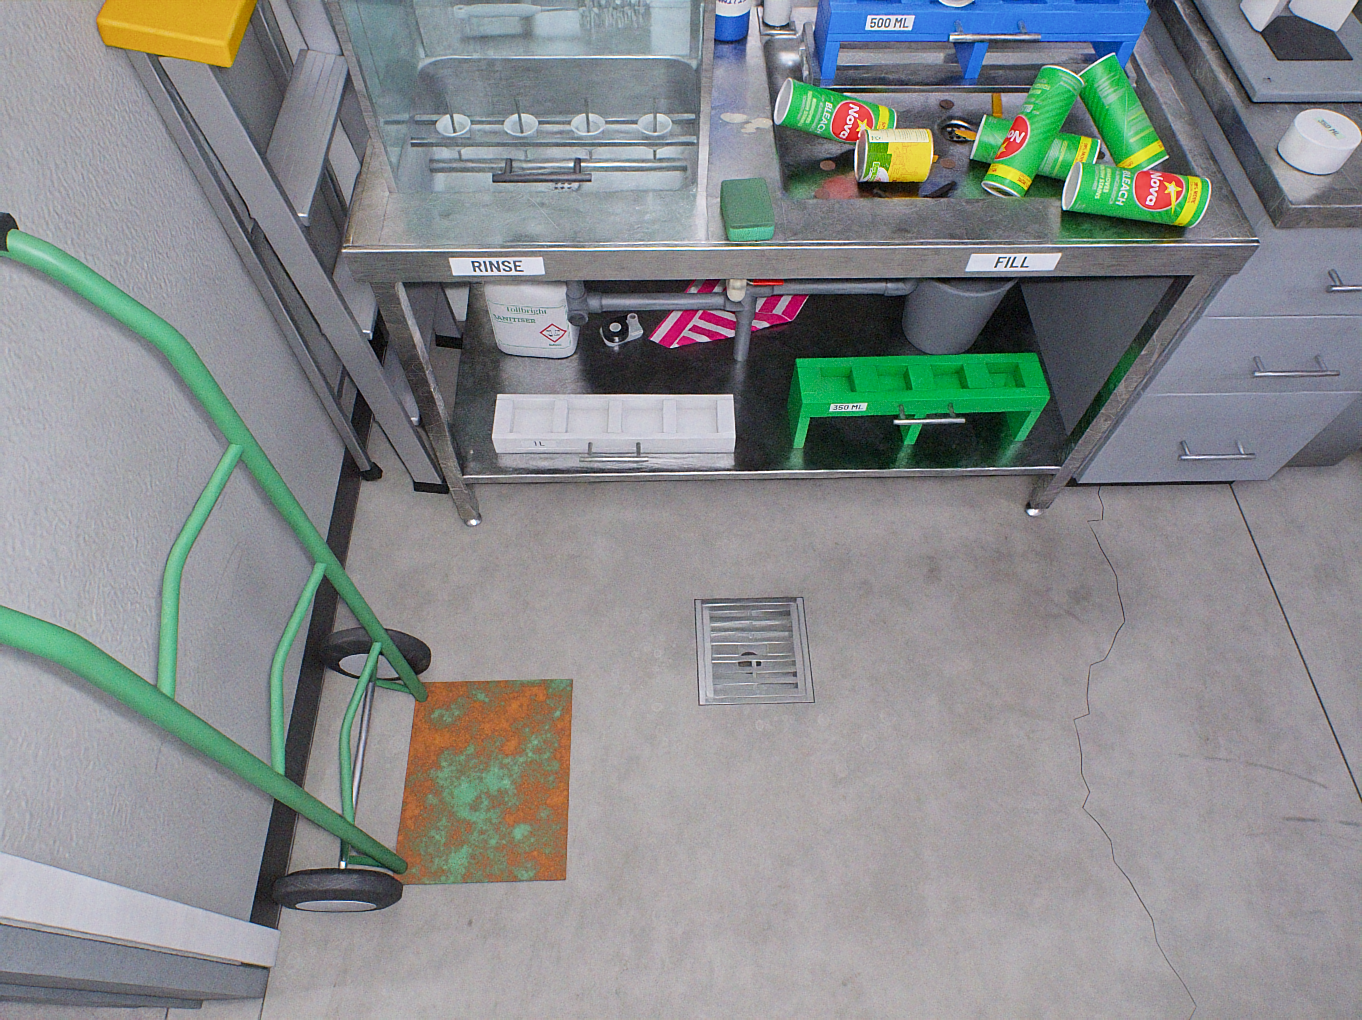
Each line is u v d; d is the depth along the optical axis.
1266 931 1.526
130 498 1.104
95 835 1.025
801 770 1.653
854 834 1.596
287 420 1.583
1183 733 1.704
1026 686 1.747
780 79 1.516
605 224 1.251
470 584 1.839
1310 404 1.656
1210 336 1.482
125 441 1.095
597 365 1.899
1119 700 1.736
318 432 1.729
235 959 1.334
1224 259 1.279
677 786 1.634
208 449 1.300
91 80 1.040
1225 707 1.733
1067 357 1.901
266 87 1.518
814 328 1.966
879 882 1.555
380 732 1.675
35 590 0.932
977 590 1.855
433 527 1.908
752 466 1.771
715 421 1.806
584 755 1.660
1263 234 1.293
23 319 0.922
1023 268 1.281
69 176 0.998
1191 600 1.853
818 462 1.779
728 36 1.477
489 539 1.896
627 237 1.238
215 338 1.327
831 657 1.771
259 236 1.416
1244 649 1.797
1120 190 1.227
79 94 1.018
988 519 1.946
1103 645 1.796
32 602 0.927
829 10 1.309
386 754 1.654
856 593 1.846
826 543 1.906
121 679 0.731
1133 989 1.476
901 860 1.574
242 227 1.342
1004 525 1.939
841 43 1.443
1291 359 1.541
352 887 1.361
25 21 0.932
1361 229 1.291
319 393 1.674
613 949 1.492
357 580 1.839
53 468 0.963
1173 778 1.659
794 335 1.954
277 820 1.514
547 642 1.776
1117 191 1.227
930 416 1.845
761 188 1.249
